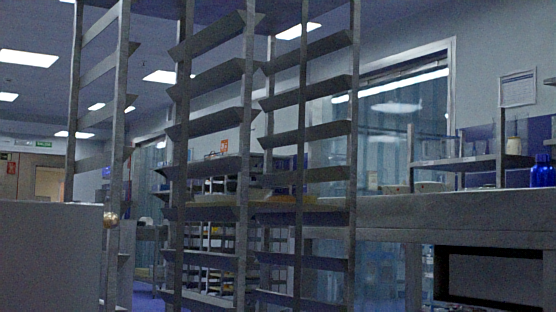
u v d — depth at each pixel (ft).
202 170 7.267
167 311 8.028
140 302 28.476
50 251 2.680
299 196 6.857
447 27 17.913
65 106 36.545
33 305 2.641
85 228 2.743
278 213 8.134
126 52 6.148
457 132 17.329
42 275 2.662
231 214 6.566
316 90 7.671
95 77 7.134
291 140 8.118
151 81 29.546
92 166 6.988
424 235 6.635
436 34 18.263
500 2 16.380
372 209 7.375
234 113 6.628
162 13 8.120
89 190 45.653
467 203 6.172
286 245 24.318
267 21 8.289
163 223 35.212
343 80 7.198
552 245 5.355
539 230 5.473
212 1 7.631
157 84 30.122
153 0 7.667
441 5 18.171
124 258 6.029
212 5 7.768
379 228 7.267
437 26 18.250
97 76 7.065
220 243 29.114
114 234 6.000
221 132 29.813
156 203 41.262
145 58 25.559
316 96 7.736
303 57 6.977
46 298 2.663
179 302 6.247
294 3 7.603
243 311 6.488
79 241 2.730
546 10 15.192
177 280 6.252
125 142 42.027
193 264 7.398
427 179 36.311
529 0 15.625
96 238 2.759
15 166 49.060
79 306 2.714
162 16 8.235
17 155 49.169
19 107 37.358
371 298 33.879
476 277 6.524
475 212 6.080
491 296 6.348
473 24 17.105
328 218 7.279
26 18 21.081
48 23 21.527
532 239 5.524
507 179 15.820
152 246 40.991
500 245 5.807
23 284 2.631
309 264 7.581
